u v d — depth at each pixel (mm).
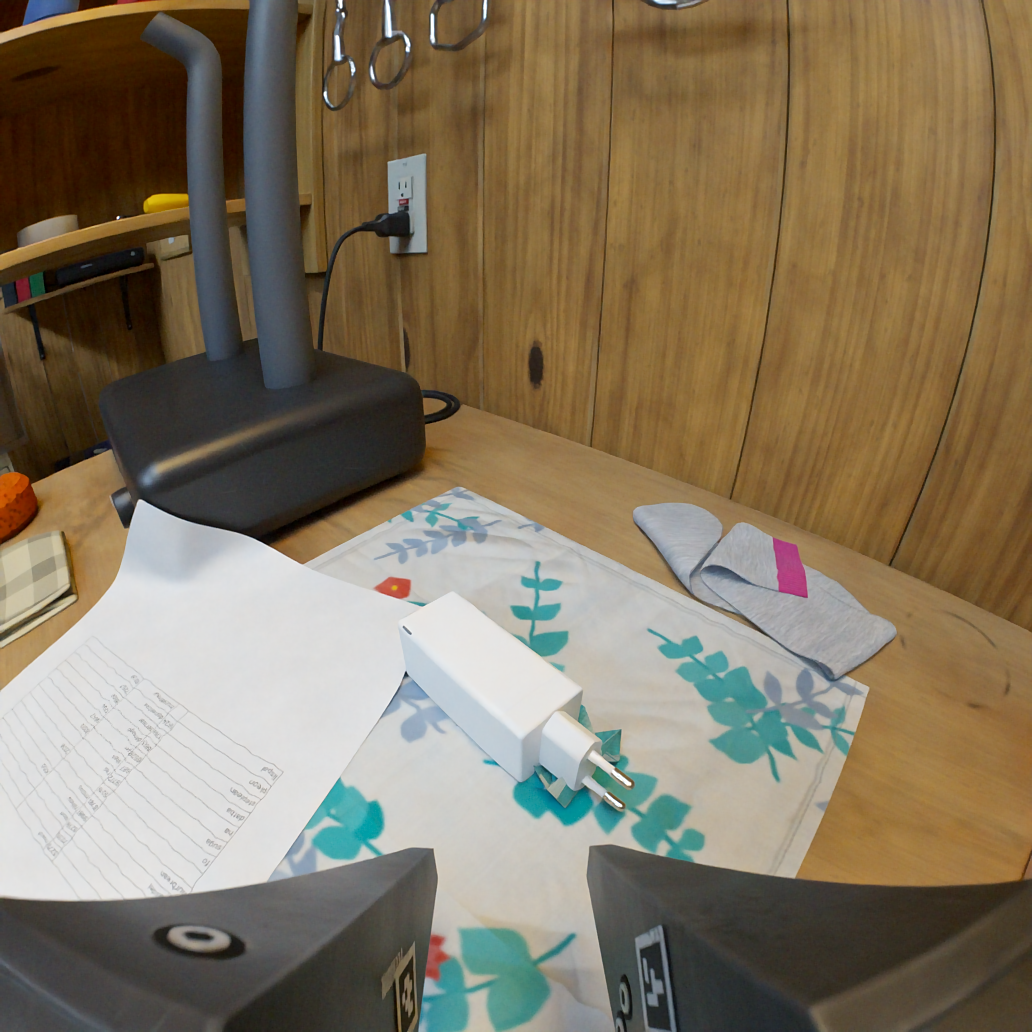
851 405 294
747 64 229
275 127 236
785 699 210
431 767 183
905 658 226
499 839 158
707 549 302
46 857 110
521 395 499
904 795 157
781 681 220
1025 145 135
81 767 152
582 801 172
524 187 391
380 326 611
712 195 296
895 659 226
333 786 171
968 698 195
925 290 228
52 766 147
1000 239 178
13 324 1157
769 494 364
